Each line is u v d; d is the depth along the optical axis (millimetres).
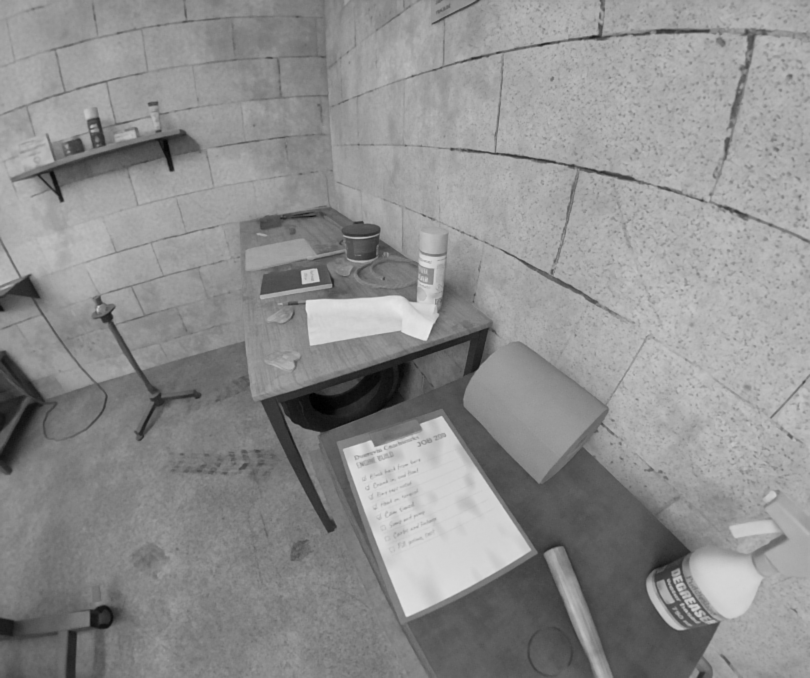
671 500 393
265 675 610
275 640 704
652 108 288
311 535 1024
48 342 1342
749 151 202
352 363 584
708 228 280
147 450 1274
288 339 649
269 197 1617
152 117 1024
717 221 267
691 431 354
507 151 564
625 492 421
